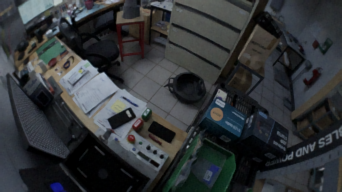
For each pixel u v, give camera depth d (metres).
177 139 0.731
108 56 1.403
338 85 0.979
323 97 1.273
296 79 2.335
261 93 2.179
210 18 1.384
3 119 0.228
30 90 0.473
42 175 0.195
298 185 1.191
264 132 0.492
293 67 2.649
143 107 0.802
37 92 0.532
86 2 1.413
